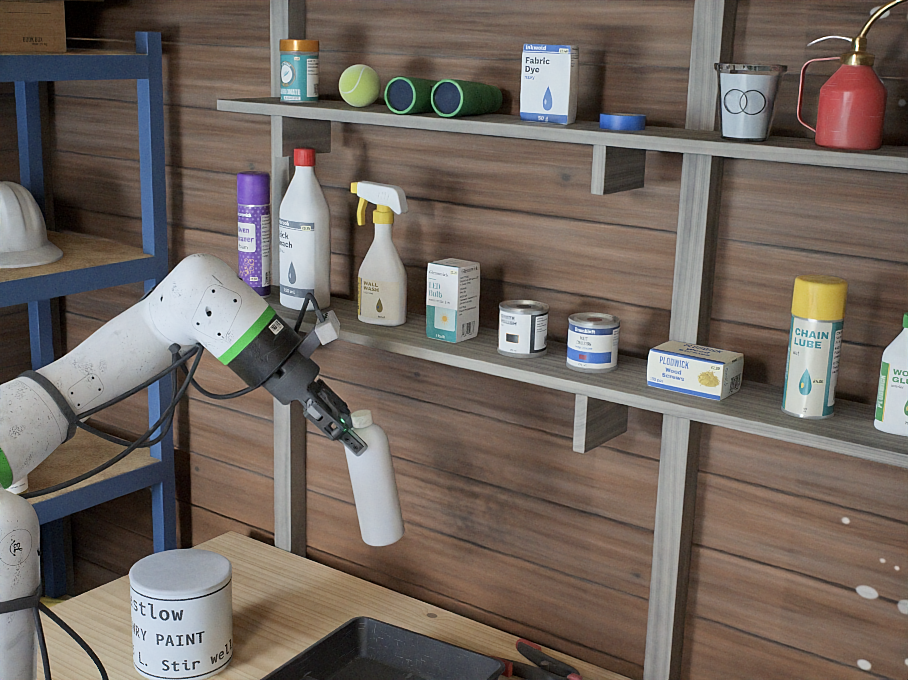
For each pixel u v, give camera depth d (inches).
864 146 56.57
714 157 65.92
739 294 68.01
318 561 92.38
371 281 75.80
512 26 73.48
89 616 80.62
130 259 90.38
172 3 90.47
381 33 79.45
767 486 69.31
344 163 83.42
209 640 72.93
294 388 66.02
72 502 89.64
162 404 95.28
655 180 69.76
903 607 65.79
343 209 84.26
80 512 109.85
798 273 65.75
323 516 91.14
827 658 69.23
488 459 80.79
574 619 79.05
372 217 82.84
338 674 74.16
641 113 69.49
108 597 83.33
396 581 87.92
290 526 91.01
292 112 75.10
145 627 72.30
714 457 70.83
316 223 78.11
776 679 71.14
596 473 75.91
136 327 66.79
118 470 93.70
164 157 91.22
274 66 83.25
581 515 77.18
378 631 75.73
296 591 85.05
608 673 75.46
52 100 101.05
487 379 79.60
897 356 57.44
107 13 94.97
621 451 74.71
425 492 84.65
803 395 60.11
